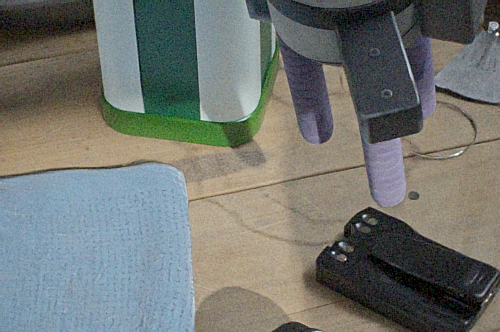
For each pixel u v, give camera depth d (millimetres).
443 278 660
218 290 698
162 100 767
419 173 763
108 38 742
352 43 459
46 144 789
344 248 695
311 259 714
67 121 805
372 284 675
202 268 710
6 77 839
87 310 677
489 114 802
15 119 808
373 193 565
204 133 774
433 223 732
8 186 744
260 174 765
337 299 692
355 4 457
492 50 840
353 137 788
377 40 458
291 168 769
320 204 746
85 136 794
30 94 826
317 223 734
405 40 484
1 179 752
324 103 573
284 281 702
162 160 776
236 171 768
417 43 545
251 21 728
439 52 849
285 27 487
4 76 840
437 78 822
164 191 733
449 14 465
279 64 843
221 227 734
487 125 794
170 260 692
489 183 756
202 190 756
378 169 543
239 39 728
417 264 672
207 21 716
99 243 713
